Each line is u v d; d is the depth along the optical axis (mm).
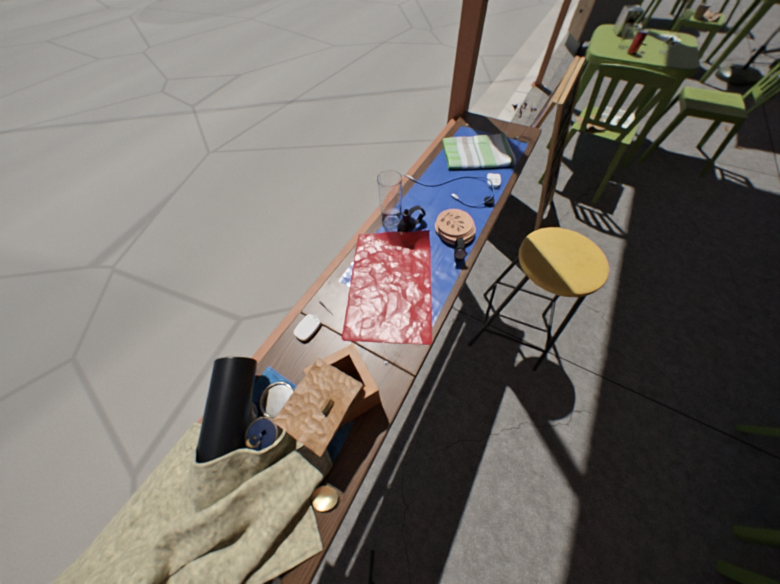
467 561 1129
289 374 603
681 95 2233
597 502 1217
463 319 1695
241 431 486
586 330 1637
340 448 523
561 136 1637
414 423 1400
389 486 1266
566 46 3788
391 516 1210
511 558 1130
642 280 1808
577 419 1391
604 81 3251
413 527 1189
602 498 1224
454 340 1626
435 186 915
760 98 1965
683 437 1338
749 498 1210
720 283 1781
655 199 2198
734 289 1755
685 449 1312
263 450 461
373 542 1167
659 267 1858
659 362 1528
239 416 490
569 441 1341
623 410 1407
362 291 707
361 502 1238
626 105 2956
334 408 453
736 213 2096
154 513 478
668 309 1694
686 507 1200
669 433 1348
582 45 3553
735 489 1228
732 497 1214
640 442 1331
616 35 2149
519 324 1668
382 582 1103
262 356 662
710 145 2549
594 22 3342
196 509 461
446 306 681
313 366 493
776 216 2070
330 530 465
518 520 1192
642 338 1602
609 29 2227
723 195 2202
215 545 423
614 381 1482
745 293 1738
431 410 1430
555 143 1431
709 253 1907
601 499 1222
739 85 3114
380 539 1171
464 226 770
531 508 1212
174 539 424
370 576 971
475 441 1352
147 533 465
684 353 1550
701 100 2131
